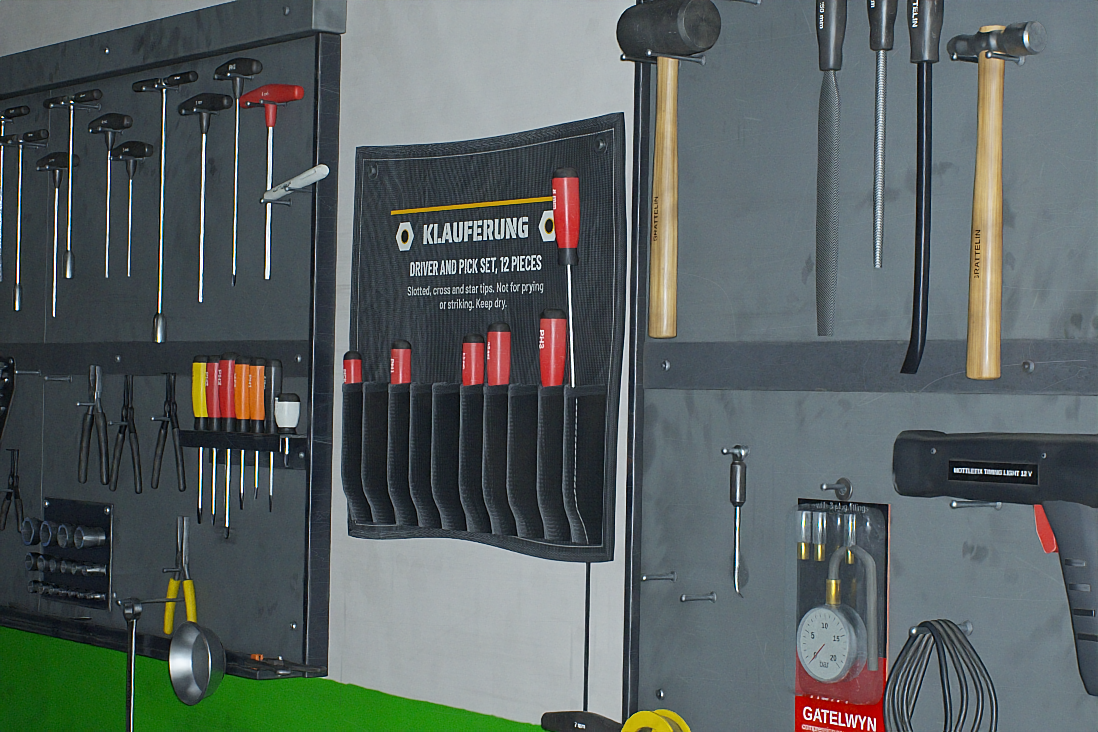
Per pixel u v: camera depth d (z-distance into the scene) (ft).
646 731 7.534
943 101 6.957
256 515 10.051
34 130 11.594
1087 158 6.524
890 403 7.102
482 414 8.732
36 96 11.858
